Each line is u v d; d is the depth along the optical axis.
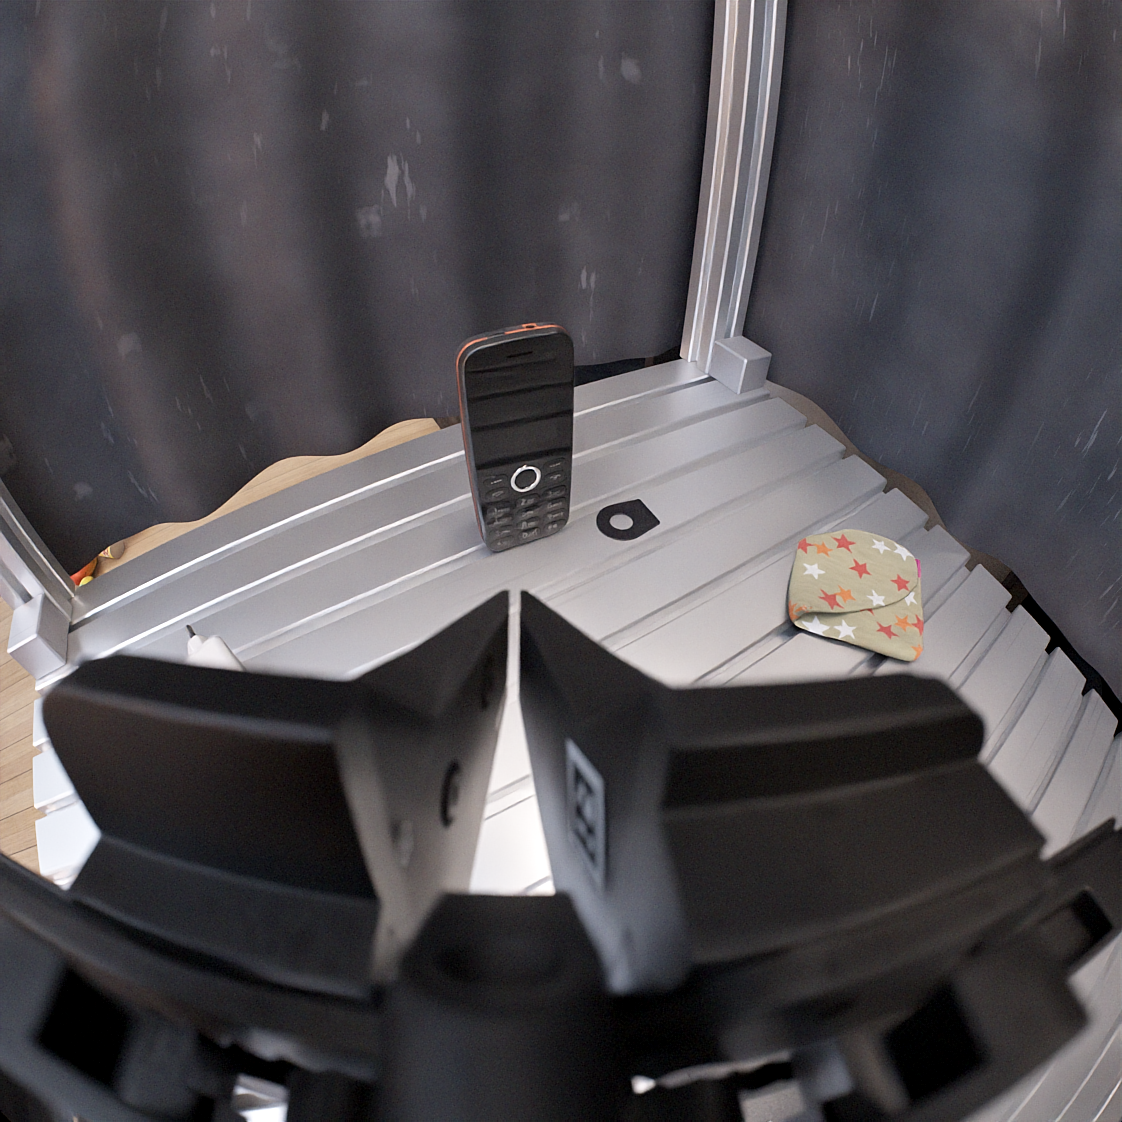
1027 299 0.220
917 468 0.366
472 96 0.244
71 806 0.187
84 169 0.144
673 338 0.490
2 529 0.202
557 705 0.063
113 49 0.105
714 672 0.269
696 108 0.315
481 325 0.372
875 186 0.283
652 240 0.394
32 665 0.226
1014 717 0.241
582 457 0.383
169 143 0.178
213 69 0.160
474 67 0.229
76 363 0.224
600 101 0.292
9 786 0.864
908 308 0.301
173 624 0.278
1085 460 0.228
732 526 0.334
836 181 0.305
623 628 0.284
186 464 0.305
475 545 0.321
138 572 0.301
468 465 0.269
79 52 0.089
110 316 0.212
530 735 0.085
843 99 0.253
